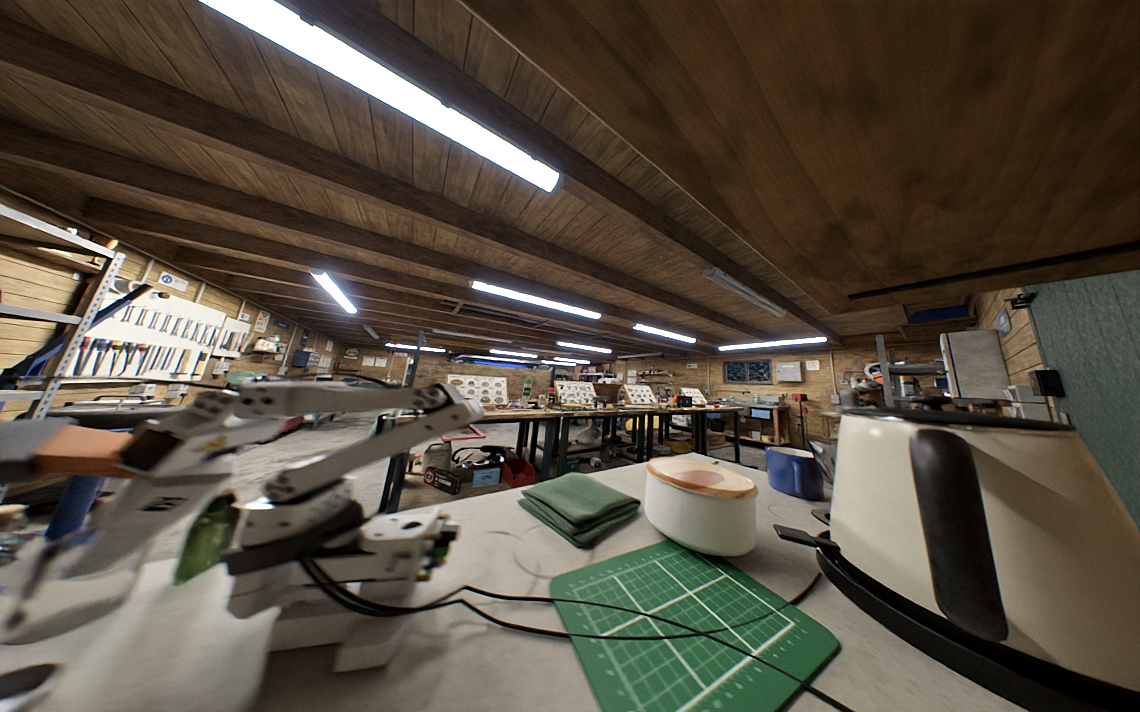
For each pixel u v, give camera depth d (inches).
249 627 6.36
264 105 31.97
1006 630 5.16
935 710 5.37
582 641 6.35
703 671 5.81
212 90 30.54
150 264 63.99
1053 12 4.05
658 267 69.31
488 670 5.69
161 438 5.95
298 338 152.61
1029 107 5.35
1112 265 10.95
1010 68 4.75
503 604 7.39
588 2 4.20
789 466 16.70
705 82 5.20
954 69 4.80
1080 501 6.13
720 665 5.96
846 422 9.99
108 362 58.86
